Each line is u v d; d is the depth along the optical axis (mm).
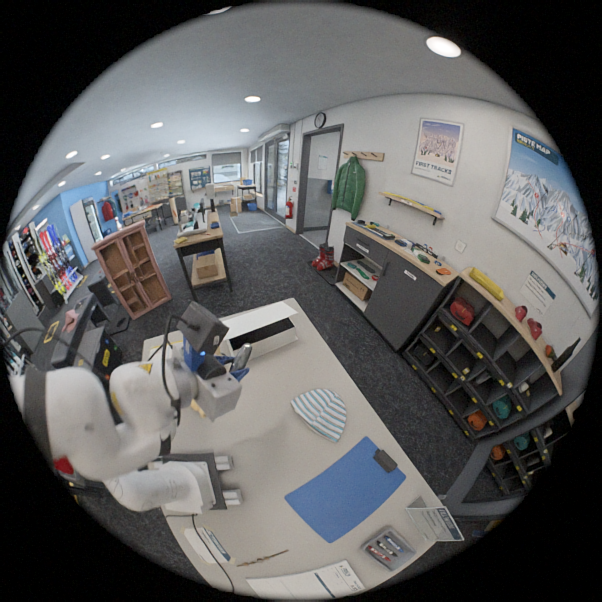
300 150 2459
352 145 1531
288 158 2956
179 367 186
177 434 352
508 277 636
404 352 1390
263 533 160
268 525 186
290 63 500
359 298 1892
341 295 2103
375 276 1702
